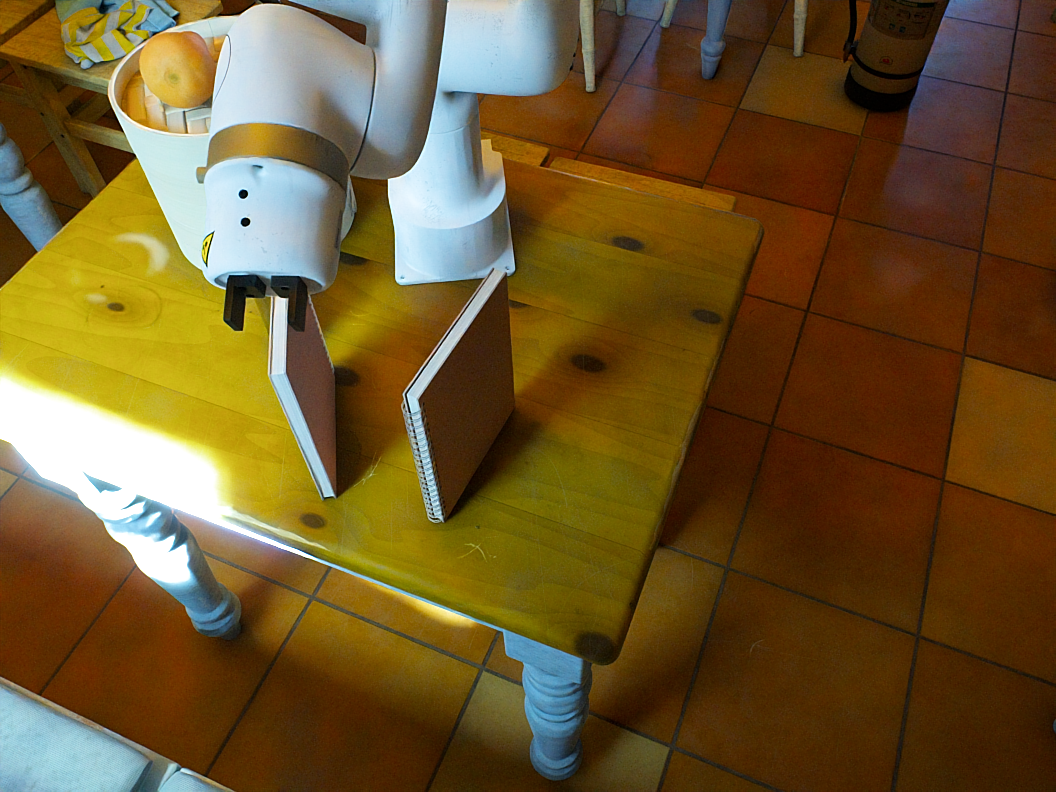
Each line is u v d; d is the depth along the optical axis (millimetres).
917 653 1456
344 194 489
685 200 1467
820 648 1463
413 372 863
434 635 1487
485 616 723
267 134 457
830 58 2483
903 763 1352
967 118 2309
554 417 828
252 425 828
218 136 466
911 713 1397
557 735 1079
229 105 466
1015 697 1410
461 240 892
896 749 1365
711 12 2271
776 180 2174
